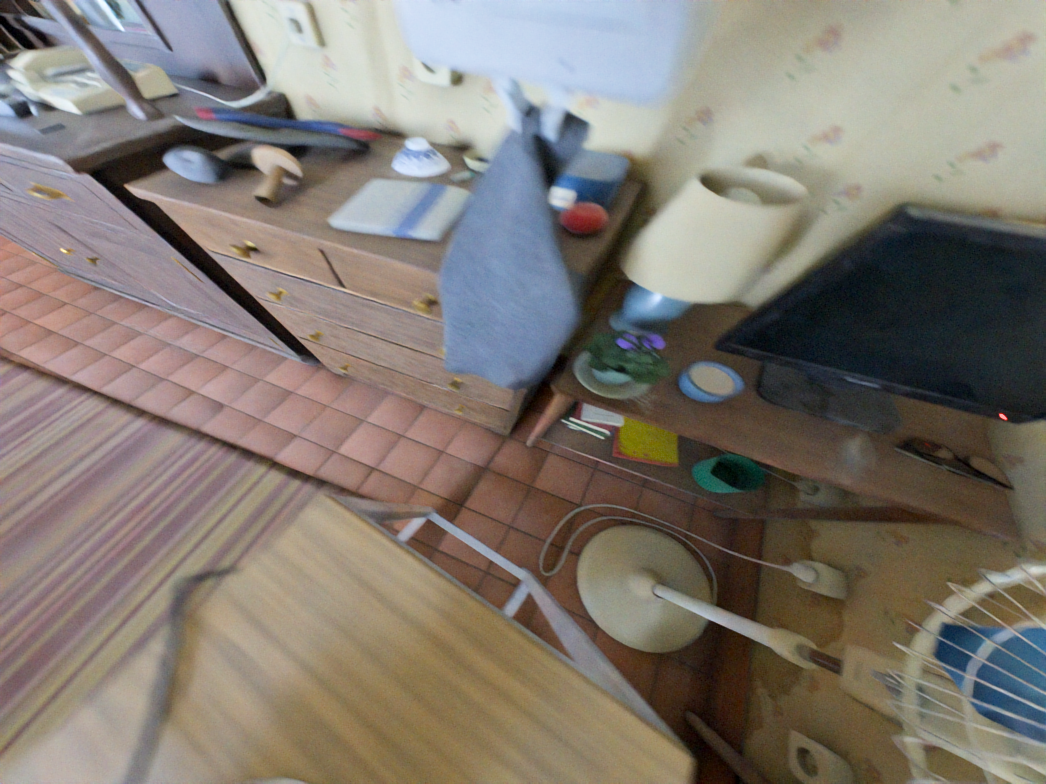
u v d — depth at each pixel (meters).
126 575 0.891
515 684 0.238
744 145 0.504
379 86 0.631
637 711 0.248
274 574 0.274
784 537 0.836
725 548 0.968
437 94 0.605
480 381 0.761
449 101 0.608
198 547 0.934
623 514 1.017
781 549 0.826
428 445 1.138
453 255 0.405
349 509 0.313
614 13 0.176
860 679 0.363
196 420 1.172
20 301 1.499
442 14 0.211
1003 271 0.331
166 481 1.039
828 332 0.465
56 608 0.846
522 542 0.965
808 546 0.766
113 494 1.012
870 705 0.346
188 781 0.208
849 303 0.416
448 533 0.975
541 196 0.301
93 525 0.961
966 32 0.352
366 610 0.261
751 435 0.543
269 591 0.267
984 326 0.386
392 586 0.271
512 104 0.256
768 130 0.479
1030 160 0.412
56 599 0.857
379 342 0.785
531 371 0.566
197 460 1.081
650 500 1.044
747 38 0.412
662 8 0.162
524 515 1.009
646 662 0.815
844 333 0.458
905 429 0.556
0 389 1.221
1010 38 0.346
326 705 0.229
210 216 0.531
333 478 1.062
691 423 0.554
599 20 0.181
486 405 0.909
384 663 0.243
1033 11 0.328
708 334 0.675
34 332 1.394
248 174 0.583
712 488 0.879
